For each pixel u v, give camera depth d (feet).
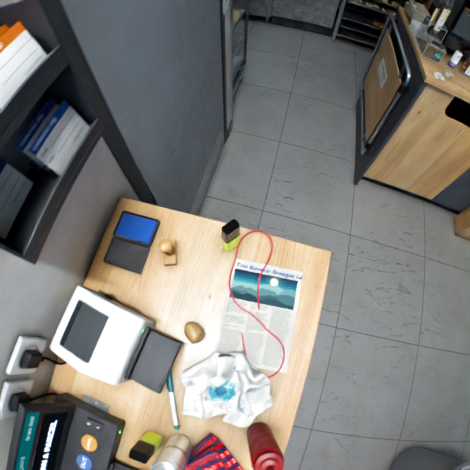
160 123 2.689
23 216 1.139
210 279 2.057
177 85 2.774
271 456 1.154
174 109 2.915
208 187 5.813
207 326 1.935
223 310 1.974
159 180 3.121
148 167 2.736
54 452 1.363
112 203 2.239
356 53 7.746
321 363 4.514
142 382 1.633
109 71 1.618
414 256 5.161
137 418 1.698
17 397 1.299
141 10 1.643
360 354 4.531
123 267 2.091
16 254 0.959
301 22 8.003
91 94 1.521
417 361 4.396
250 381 1.719
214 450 1.508
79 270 1.979
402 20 3.718
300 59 7.488
